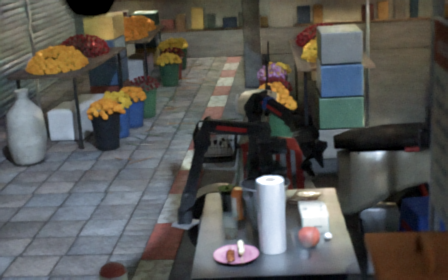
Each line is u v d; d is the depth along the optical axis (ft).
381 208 14.147
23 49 31.422
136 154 22.513
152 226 16.739
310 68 21.997
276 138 9.812
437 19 5.155
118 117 23.043
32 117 21.720
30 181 20.554
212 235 9.855
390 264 3.671
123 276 7.781
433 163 5.468
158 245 15.646
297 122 10.765
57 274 14.591
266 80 13.056
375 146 13.511
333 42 19.992
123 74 29.416
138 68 33.795
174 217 17.171
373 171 13.581
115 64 28.591
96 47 26.232
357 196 13.747
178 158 21.823
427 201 12.310
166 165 21.211
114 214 17.637
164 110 28.089
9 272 14.821
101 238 16.240
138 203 18.326
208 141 9.802
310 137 10.653
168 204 18.041
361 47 19.990
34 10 33.004
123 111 23.103
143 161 21.737
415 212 11.861
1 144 24.649
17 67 30.638
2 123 27.727
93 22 28.270
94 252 15.523
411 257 3.734
